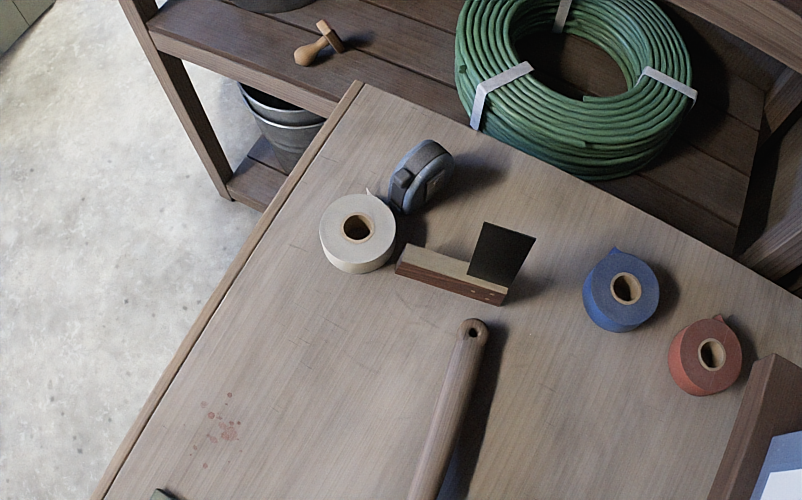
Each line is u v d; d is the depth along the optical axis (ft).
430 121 2.186
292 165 4.777
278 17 3.160
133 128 5.763
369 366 1.881
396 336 1.912
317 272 1.996
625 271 1.856
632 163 2.648
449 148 2.143
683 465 1.718
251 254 2.038
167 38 3.238
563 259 1.980
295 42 3.086
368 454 1.786
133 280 5.187
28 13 6.248
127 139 5.720
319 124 4.069
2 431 4.724
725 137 2.808
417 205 2.019
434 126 2.177
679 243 1.984
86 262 5.268
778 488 0.630
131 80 5.989
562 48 3.022
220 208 5.399
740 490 0.703
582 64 2.982
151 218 5.395
